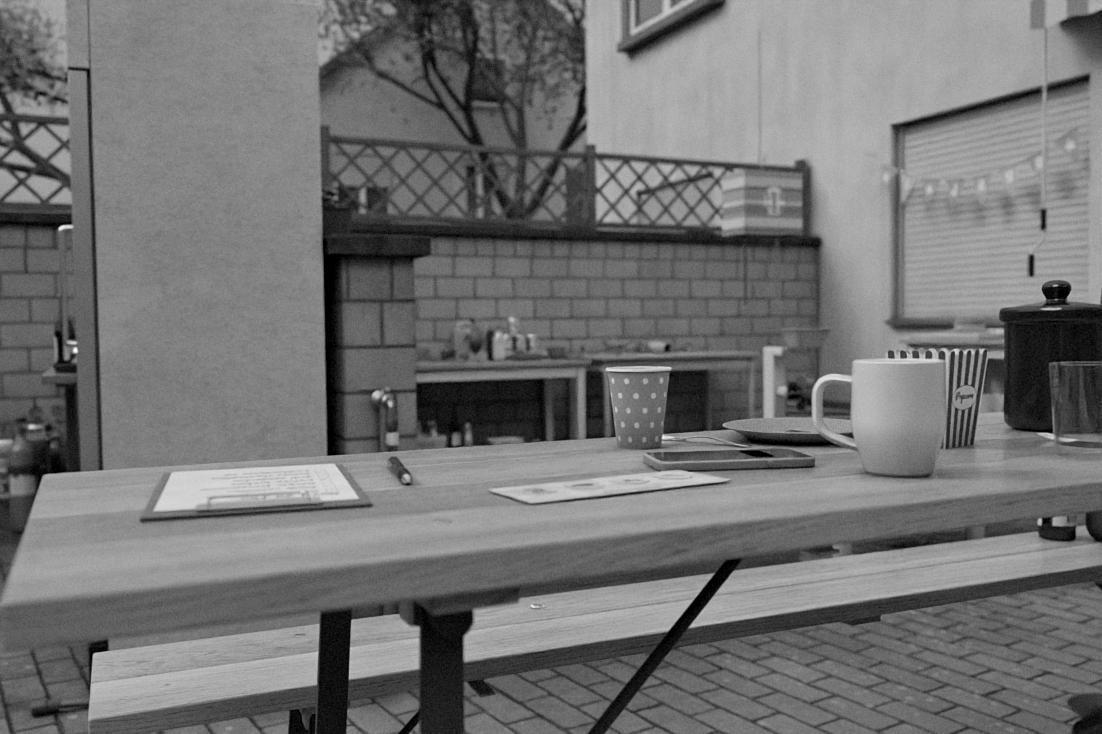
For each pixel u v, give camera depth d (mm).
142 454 2487
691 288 6579
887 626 2945
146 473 951
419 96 14543
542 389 6160
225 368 2561
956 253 5964
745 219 4297
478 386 5987
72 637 518
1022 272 5542
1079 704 716
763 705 2353
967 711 2294
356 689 1217
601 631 1390
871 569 1721
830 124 6842
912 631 2895
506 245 6030
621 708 875
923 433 854
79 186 2410
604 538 648
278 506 746
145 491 844
